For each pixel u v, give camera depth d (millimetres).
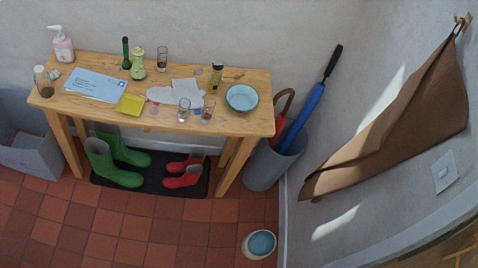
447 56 429
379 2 844
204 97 1096
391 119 556
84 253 1179
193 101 1069
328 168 833
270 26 1090
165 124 1008
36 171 1451
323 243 763
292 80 1232
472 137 291
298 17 1045
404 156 523
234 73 1182
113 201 1449
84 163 1646
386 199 534
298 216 1083
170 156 1683
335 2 977
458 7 432
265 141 1254
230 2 1063
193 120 1017
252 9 1063
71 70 1210
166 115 1038
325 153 1047
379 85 772
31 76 1531
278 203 1357
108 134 1439
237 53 1192
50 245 1199
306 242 896
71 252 1175
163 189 1506
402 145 535
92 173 1588
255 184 1403
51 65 1230
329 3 985
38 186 1496
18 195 1430
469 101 338
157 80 1169
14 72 1546
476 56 345
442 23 494
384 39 788
